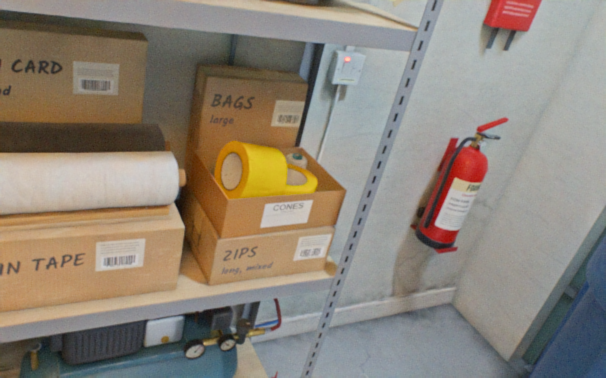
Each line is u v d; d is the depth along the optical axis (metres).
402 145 1.742
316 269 1.266
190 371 1.366
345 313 2.130
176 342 1.354
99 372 1.247
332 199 1.175
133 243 0.993
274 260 1.185
